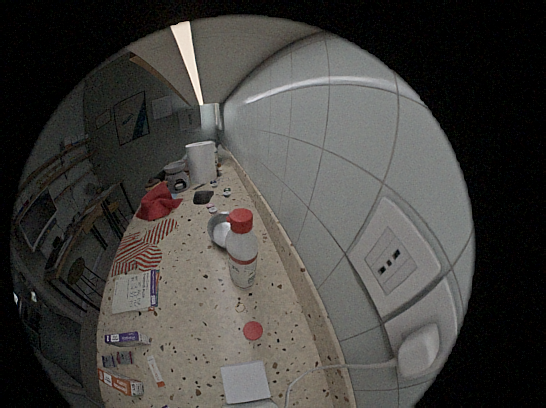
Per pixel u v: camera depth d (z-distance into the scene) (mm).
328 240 185
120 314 252
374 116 51
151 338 228
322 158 153
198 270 346
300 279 270
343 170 126
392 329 70
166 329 246
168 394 152
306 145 175
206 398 158
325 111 106
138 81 540
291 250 294
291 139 206
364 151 87
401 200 65
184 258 370
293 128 187
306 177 203
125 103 722
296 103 146
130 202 1860
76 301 815
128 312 259
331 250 182
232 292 308
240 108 429
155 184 561
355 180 114
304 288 257
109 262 1427
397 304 70
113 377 114
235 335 246
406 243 63
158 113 1061
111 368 153
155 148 1420
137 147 1305
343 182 132
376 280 99
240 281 278
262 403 127
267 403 126
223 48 75
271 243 402
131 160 1402
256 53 98
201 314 274
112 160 1259
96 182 1307
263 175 391
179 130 1346
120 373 153
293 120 176
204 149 562
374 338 97
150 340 224
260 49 79
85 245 1153
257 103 274
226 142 1003
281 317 268
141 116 993
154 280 319
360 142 86
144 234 440
